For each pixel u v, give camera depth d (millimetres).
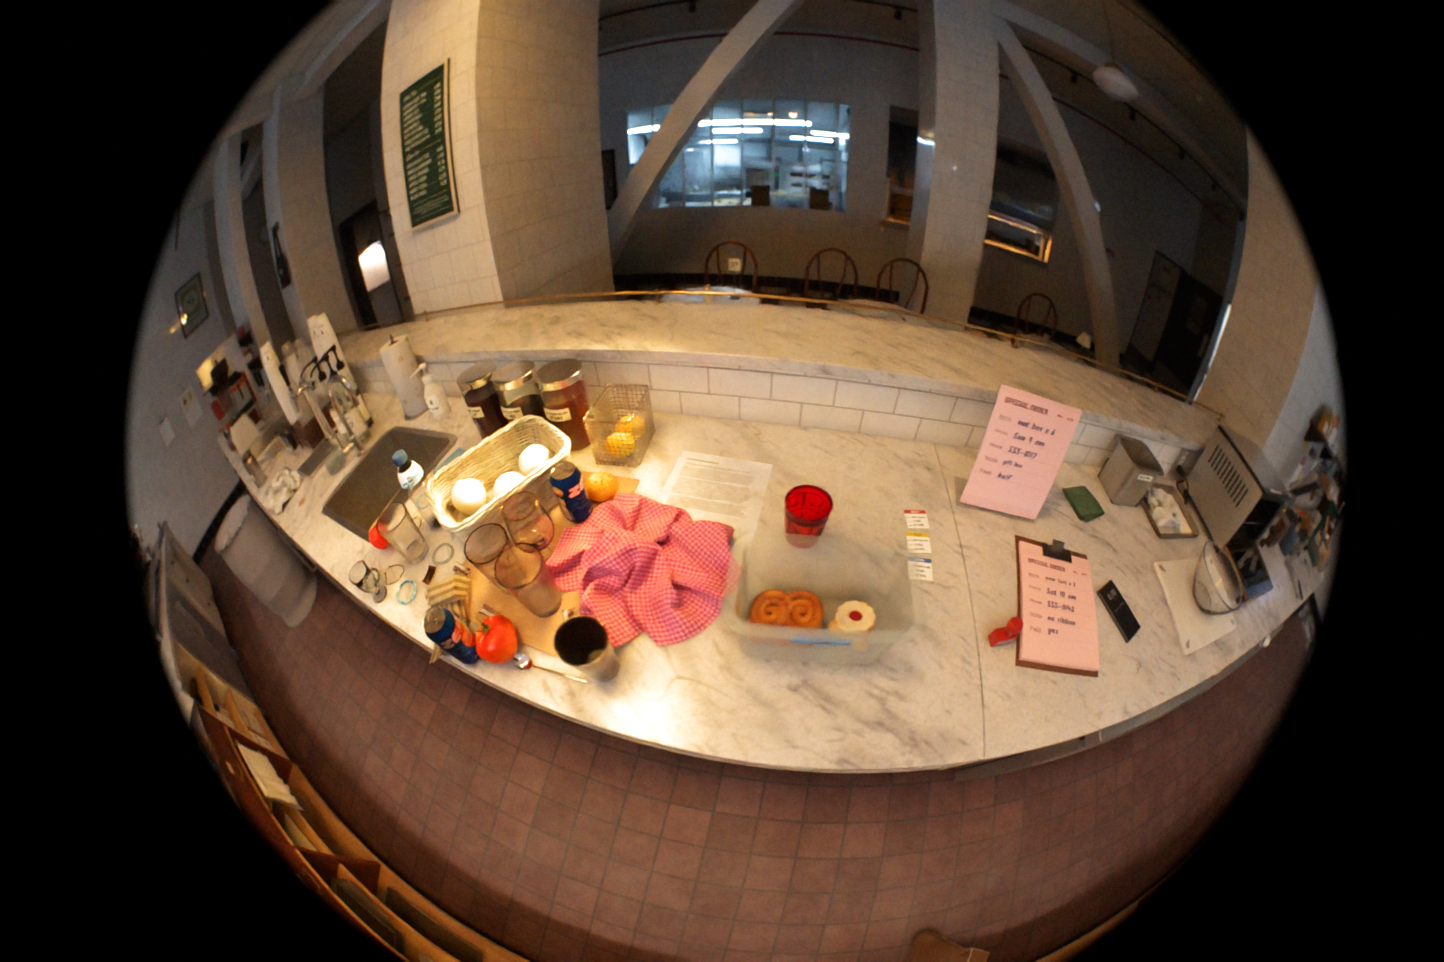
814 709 482
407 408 1029
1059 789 720
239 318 1066
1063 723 376
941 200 2052
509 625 527
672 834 843
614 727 455
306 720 696
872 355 891
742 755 431
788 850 794
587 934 439
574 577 648
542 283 1541
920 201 2275
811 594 569
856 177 3614
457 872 497
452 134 819
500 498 636
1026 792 774
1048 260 3543
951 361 892
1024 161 4571
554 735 1095
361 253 3200
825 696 497
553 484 676
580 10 874
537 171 1246
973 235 2148
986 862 584
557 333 1022
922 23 1270
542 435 833
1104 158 2219
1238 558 454
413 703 1043
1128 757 663
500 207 1123
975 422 880
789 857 771
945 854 672
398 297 3271
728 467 876
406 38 403
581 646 514
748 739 450
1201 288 2222
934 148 1809
